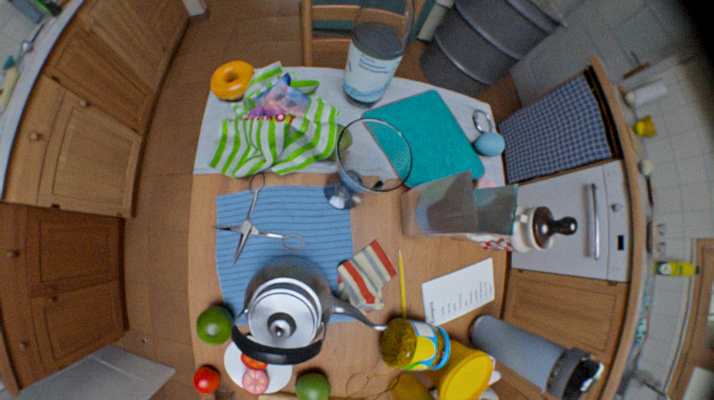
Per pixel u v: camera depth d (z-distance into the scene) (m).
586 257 0.473
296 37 1.155
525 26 0.401
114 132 0.787
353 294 0.305
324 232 0.339
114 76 0.664
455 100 0.350
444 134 0.344
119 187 0.894
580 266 0.502
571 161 0.538
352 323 0.334
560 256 0.627
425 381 0.329
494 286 0.336
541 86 0.879
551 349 0.151
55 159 0.467
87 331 0.686
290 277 0.237
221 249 0.337
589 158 0.433
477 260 0.338
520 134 0.855
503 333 0.245
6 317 0.265
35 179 0.387
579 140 0.470
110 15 0.462
